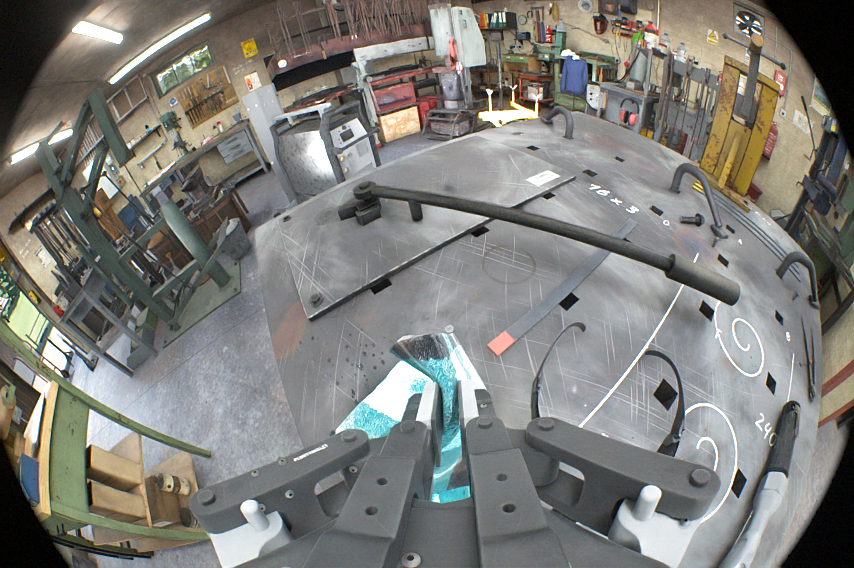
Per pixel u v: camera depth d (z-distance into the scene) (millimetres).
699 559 64
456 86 2358
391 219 406
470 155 523
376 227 399
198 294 1723
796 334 135
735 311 208
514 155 504
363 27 1944
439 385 113
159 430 1000
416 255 345
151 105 1820
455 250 354
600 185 419
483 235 366
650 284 269
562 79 2367
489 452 56
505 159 494
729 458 115
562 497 57
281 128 1469
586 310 266
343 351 282
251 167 3226
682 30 1026
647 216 350
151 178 2482
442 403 114
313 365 275
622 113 1221
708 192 295
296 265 374
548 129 632
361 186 389
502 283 308
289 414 1054
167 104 2001
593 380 217
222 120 2755
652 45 777
